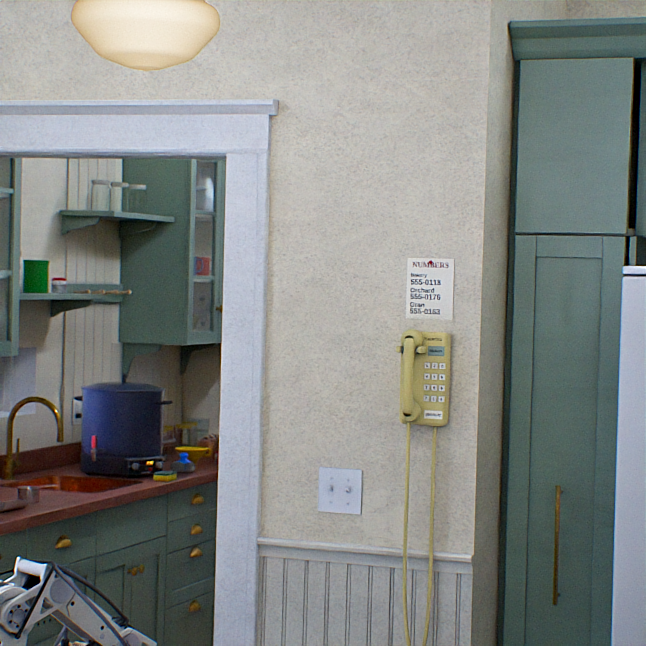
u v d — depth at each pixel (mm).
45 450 7110
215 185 7860
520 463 4424
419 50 4270
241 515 4433
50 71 4619
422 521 4288
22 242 6915
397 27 4288
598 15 4942
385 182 4305
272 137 4406
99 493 6405
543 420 4410
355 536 4348
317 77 4362
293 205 4390
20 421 6951
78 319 7348
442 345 4215
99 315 7525
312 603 4386
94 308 7483
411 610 4298
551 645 4413
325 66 4354
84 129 4565
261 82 4414
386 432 4316
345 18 4334
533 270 4404
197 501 7084
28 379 7066
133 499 6495
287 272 4399
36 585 2453
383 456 4319
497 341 4391
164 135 4487
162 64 2890
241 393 4427
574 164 4363
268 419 4423
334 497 4360
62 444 7261
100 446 6905
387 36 4297
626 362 4127
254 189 4405
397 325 4301
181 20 2812
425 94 4266
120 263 7716
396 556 4295
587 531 4377
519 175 4412
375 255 4318
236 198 4422
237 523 4437
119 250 7710
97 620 2523
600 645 4363
